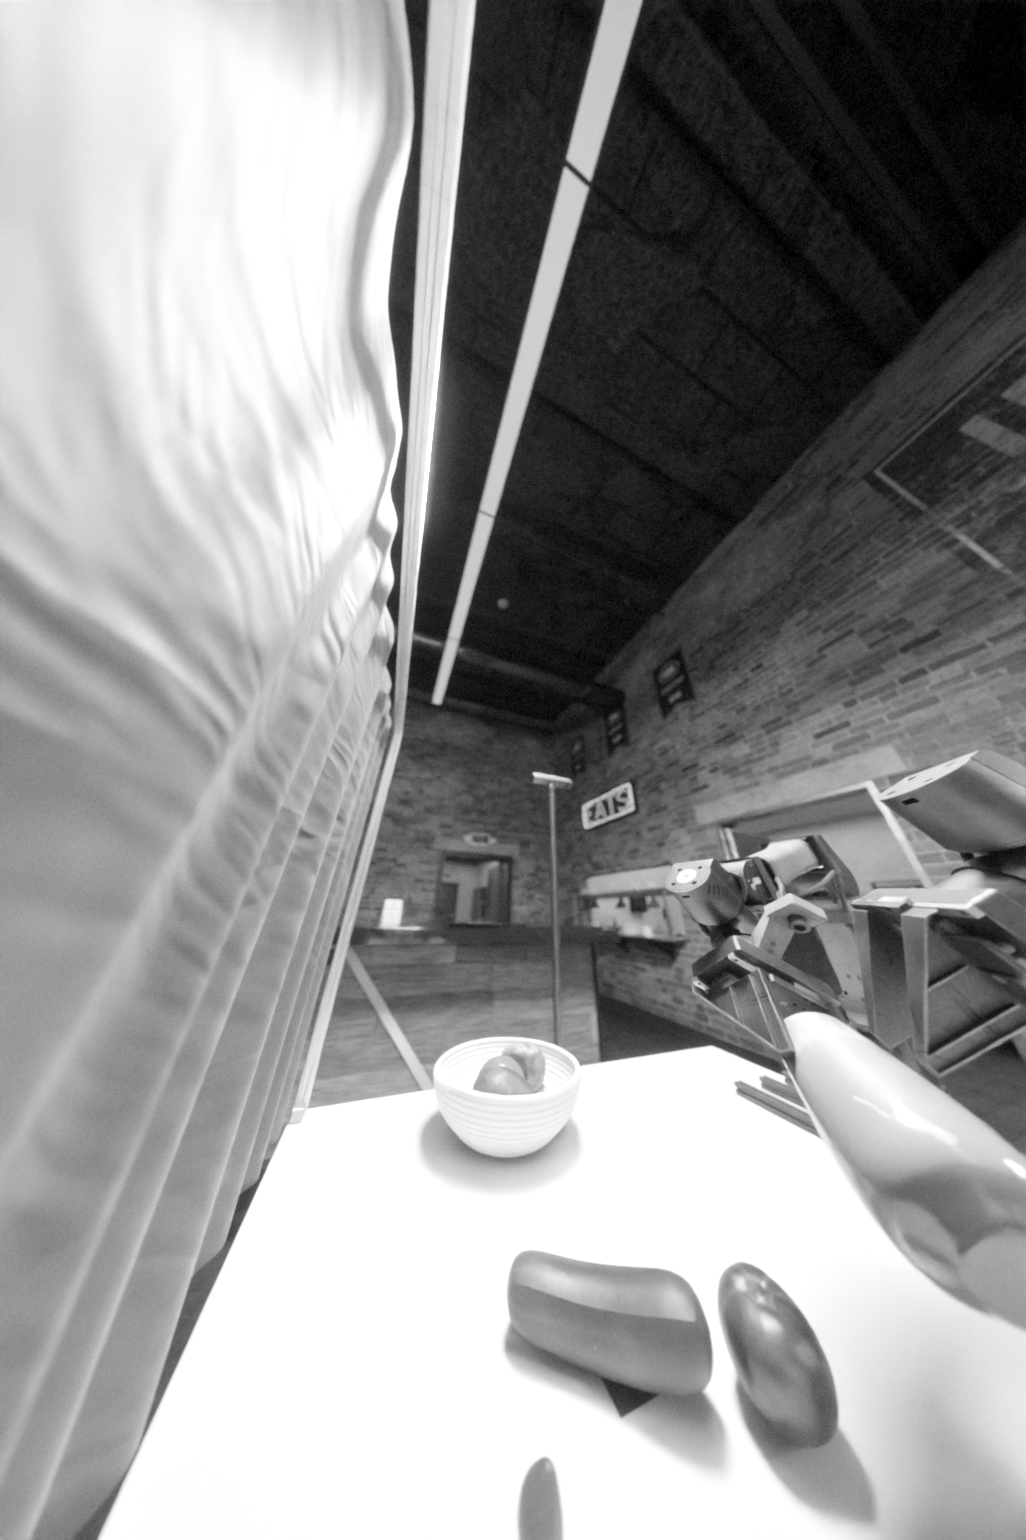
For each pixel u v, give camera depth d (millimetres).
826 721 2310
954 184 1782
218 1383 210
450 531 3555
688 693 3555
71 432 78
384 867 4521
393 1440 189
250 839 182
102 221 71
